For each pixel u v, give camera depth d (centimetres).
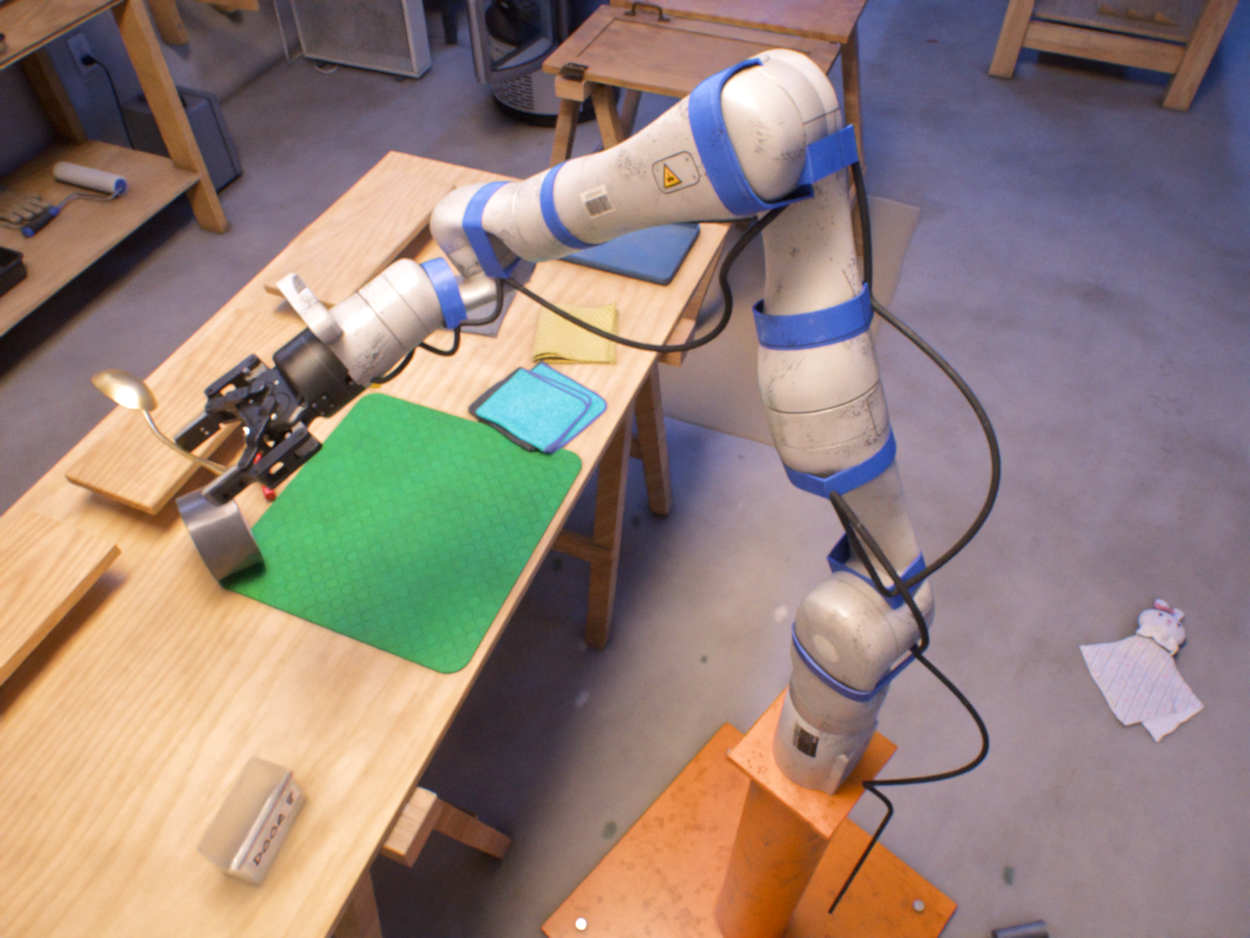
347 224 150.6
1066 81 351.0
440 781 171.6
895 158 313.8
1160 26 332.1
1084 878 159.5
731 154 56.5
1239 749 174.7
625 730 178.2
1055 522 211.0
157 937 86.3
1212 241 282.8
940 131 325.8
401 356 82.0
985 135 324.1
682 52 206.3
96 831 92.8
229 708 101.8
